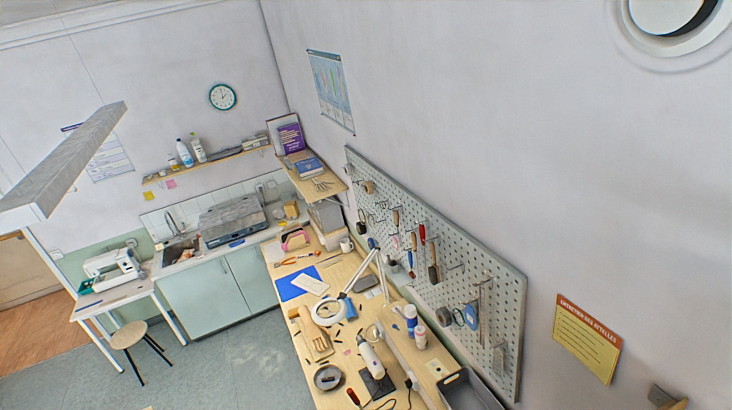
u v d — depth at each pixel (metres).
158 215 3.461
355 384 1.930
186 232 3.561
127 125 3.067
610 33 0.603
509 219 1.034
